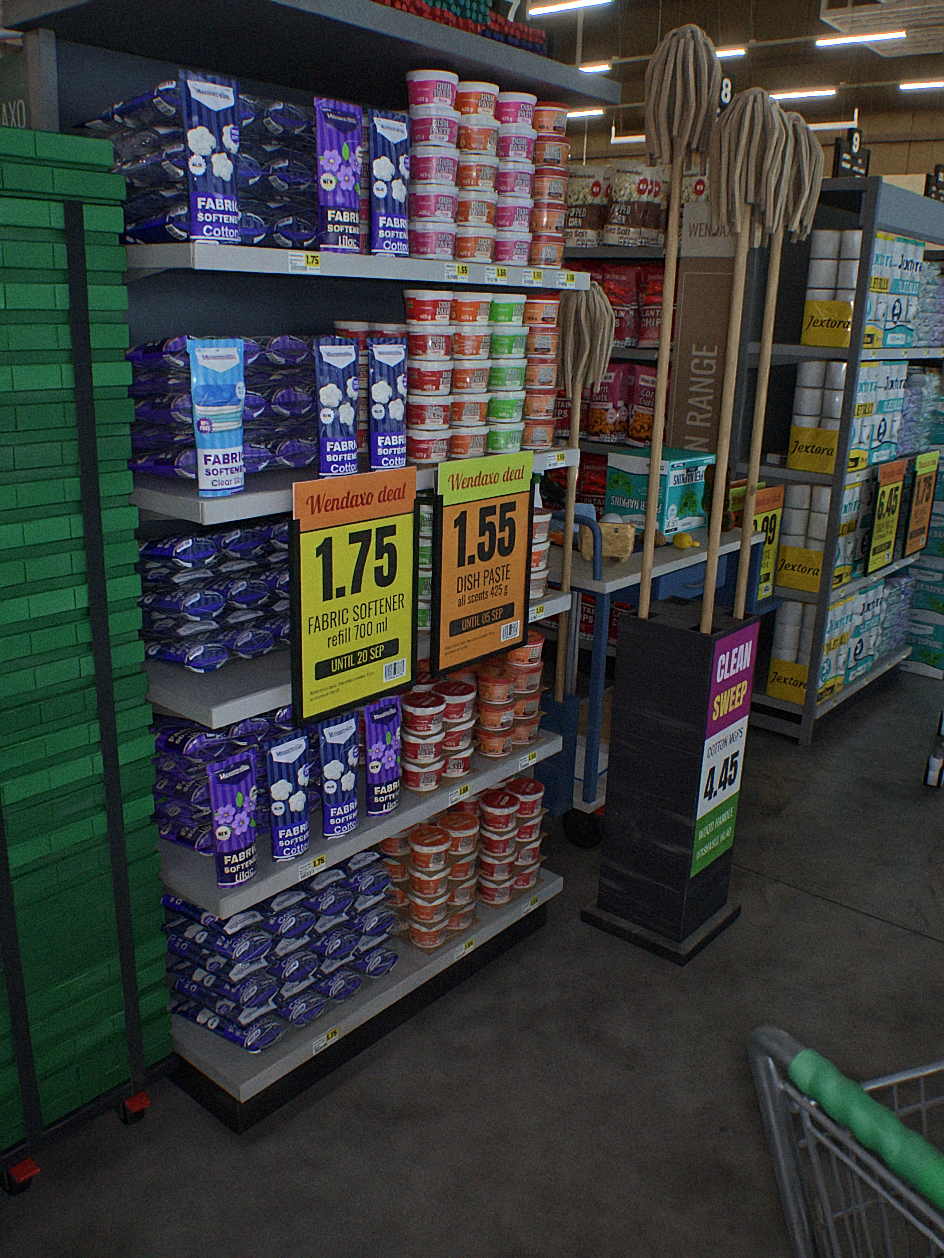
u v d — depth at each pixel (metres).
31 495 1.572
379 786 2.177
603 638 2.896
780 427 4.330
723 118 2.142
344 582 1.869
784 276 4.073
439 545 2.040
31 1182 1.861
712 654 2.428
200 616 1.860
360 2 1.641
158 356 1.739
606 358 2.688
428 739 2.266
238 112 1.598
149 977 1.950
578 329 2.623
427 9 1.841
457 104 2.002
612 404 4.408
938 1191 0.697
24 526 1.570
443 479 2.017
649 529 2.499
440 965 2.385
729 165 2.146
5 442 1.530
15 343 1.501
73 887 1.775
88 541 1.654
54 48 1.712
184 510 1.691
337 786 2.072
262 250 1.639
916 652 4.831
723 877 2.777
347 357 1.875
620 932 2.727
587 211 4.334
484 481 2.114
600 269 4.459
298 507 1.749
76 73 1.791
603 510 4.536
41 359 1.548
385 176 1.833
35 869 1.716
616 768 2.665
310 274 1.723
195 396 1.650
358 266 1.799
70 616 1.677
